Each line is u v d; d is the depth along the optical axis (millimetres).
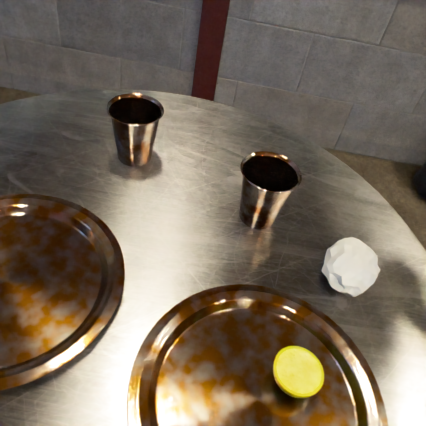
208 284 443
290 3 1882
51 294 408
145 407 340
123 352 379
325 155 633
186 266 455
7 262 425
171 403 354
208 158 588
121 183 529
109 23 2041
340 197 571
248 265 468
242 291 429
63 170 530
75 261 438
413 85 2080
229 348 395
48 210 472
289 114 2273
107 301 399
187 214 508
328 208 552
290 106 2239
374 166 2345
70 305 403
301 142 647
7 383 337
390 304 459
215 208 522
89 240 459
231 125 652
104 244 447
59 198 482
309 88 2155
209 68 2109
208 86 2179
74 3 1993
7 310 390
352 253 453
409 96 2123
